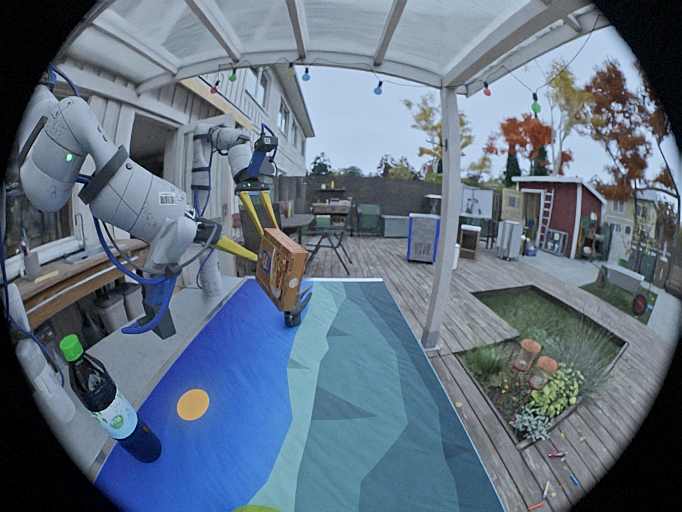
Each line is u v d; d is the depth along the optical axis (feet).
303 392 1.028
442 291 4.766
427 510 0.310
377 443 0.704
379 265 12.296
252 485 0.418
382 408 0.923
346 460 0.613
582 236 13.000
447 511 0.277
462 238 13.843
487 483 0.345
